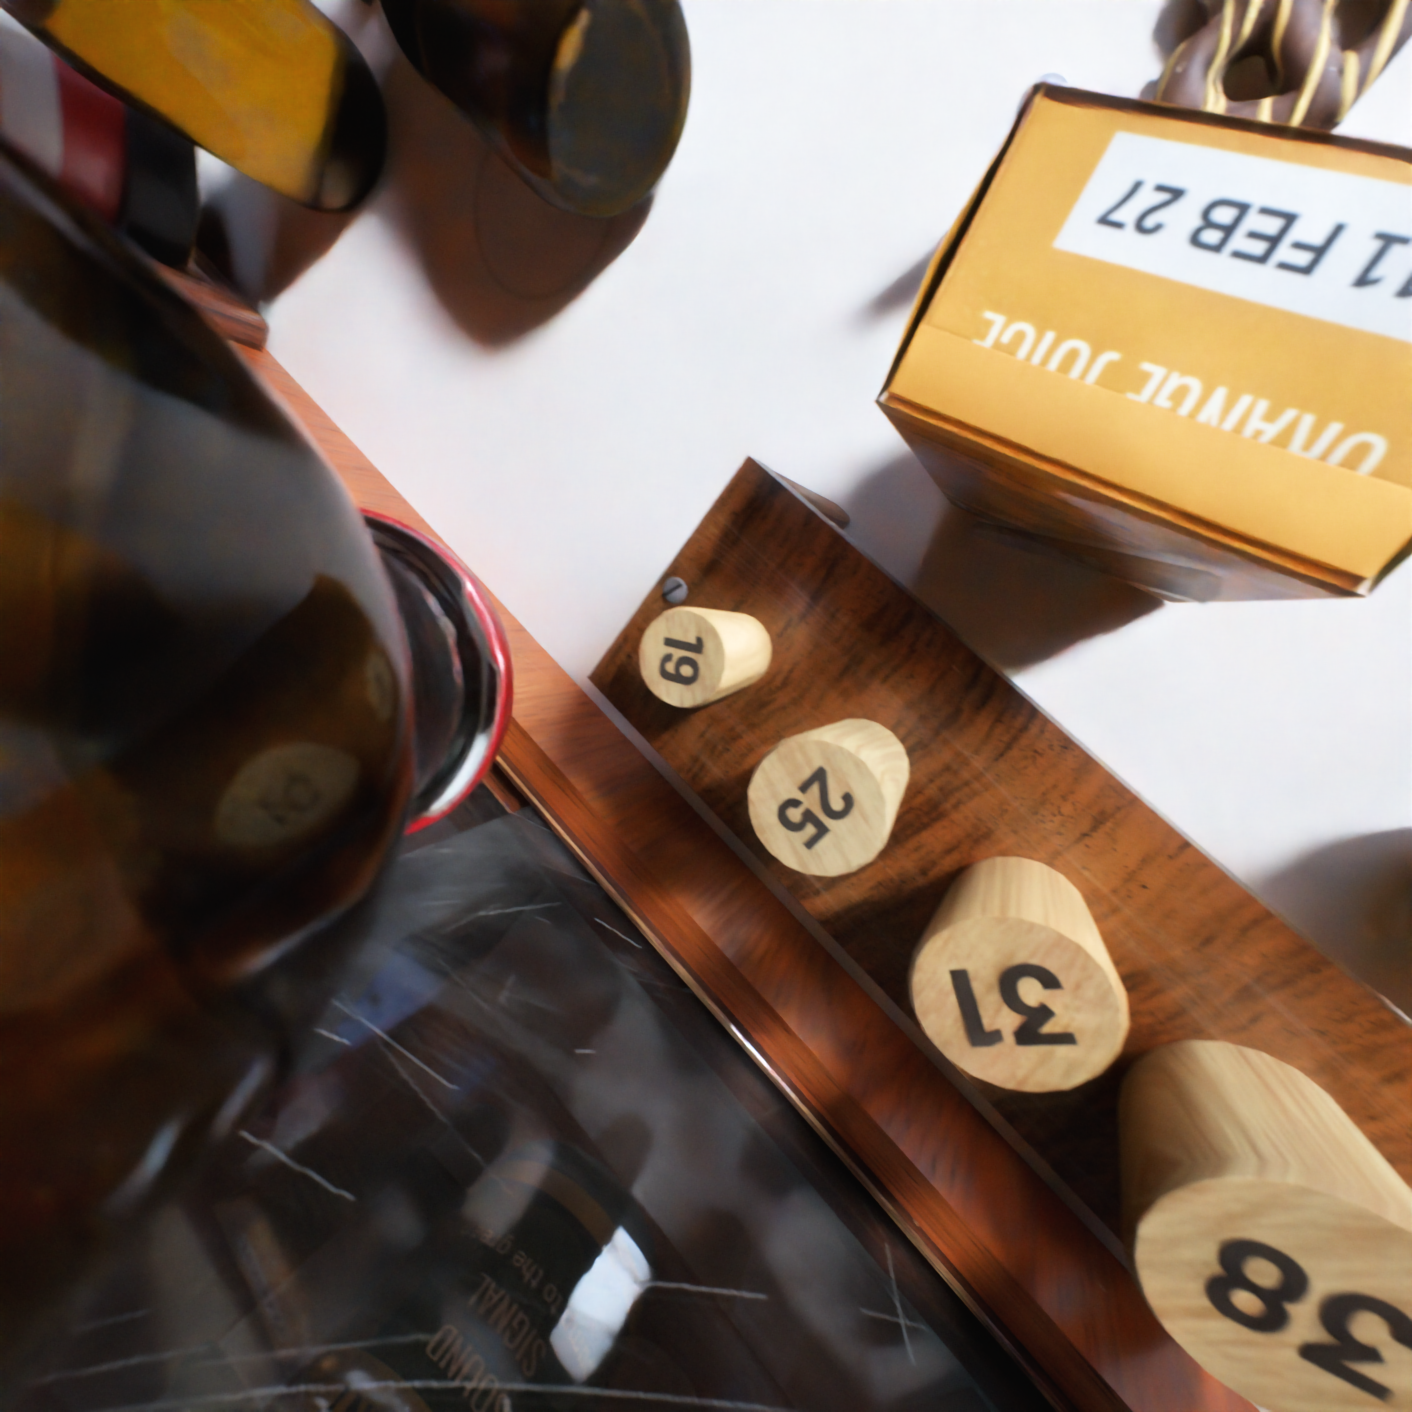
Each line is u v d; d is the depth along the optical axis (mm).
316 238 279
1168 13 151
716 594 147
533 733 213
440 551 86
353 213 268
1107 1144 129
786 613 141
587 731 233
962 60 169
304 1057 253
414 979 229
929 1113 194
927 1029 109
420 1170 230
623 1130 234
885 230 182
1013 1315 169
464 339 253
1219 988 116
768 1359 221
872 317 187
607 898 212
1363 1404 88
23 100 229
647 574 233
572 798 207
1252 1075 108
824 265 191
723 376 209
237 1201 352
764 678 146
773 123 191
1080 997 97
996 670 127
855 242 186
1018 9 163
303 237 283
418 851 259
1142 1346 177
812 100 186
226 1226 344
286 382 290
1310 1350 89
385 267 265
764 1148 191
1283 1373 91
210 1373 171
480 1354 177
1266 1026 114
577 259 226
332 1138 324
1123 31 155
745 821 153
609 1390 260
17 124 230
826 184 187
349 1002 243
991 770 127
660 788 235
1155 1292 97
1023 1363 166
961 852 132
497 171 235
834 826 110
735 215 200
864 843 108
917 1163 175
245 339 289
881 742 121
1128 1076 123
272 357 300
